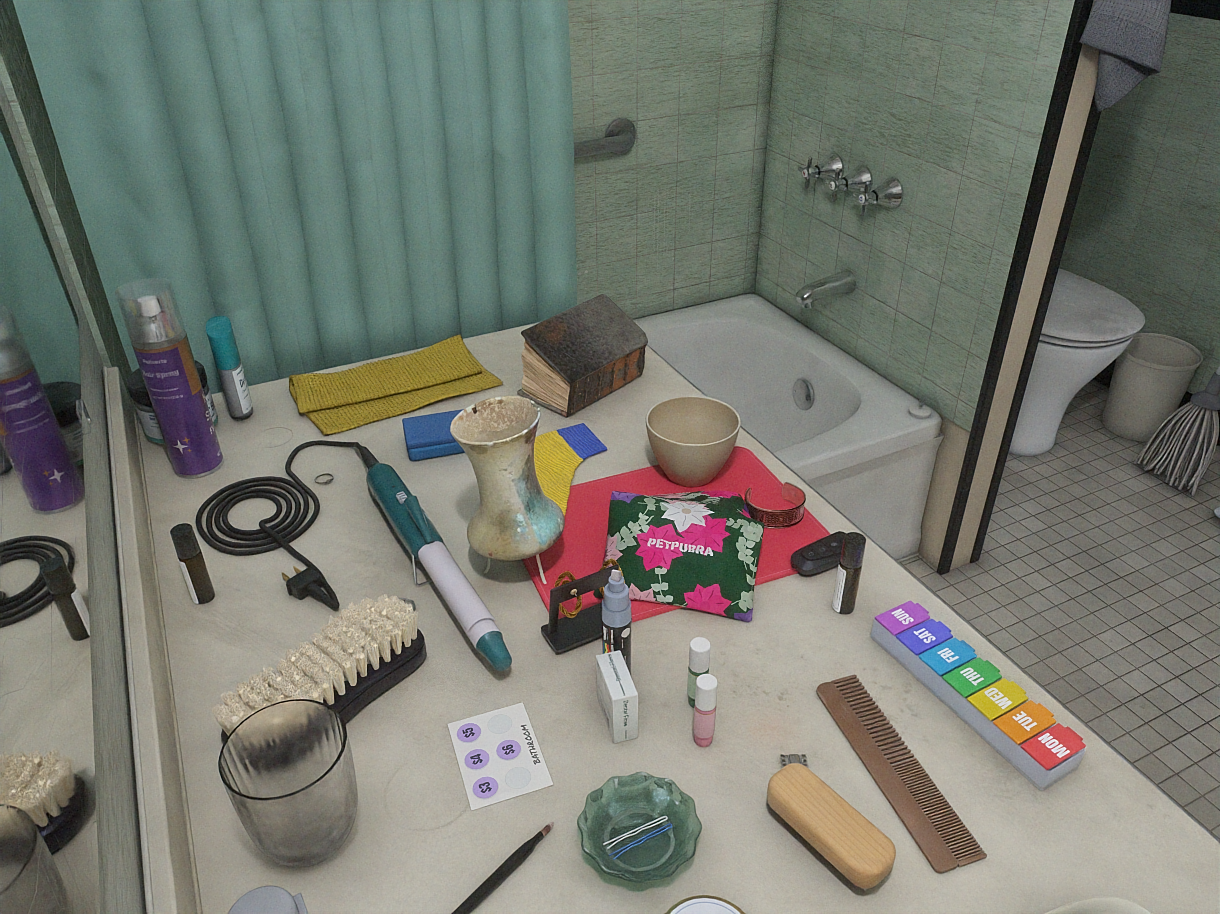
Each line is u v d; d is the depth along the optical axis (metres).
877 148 1.991
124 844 0.548
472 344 1.287
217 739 0.730
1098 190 2.738
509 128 1.211
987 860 0.638
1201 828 0.657
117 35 0.971
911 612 0.803
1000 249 1.763
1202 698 1.854
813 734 0.728
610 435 1.090
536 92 1.214
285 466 1.035
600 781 0.694
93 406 0.945
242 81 1.045
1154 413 2.562
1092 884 0.623
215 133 1.062
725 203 2.384
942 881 0.625
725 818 0.667
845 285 2.162
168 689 0.767
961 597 2.103
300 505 0.977
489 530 0.828
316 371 1.226
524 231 1.299
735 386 2.496
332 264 1.198
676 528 0.859
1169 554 2.220
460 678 0.780
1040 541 2.265
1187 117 2.451
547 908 0.613
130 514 0.865
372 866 0.639
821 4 2.033
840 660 0.792
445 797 0.684
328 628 0.757
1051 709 0.746
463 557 0.910
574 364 1.106
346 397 1.147
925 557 2.212
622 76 2.088
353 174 1.156
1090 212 2.781
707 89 2.199
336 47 1.073
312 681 0.723
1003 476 2.492
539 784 0.691
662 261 2.386
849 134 2.059
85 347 1.014
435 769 0.704
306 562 0.898
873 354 2.180
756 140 2.331
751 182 2.387
